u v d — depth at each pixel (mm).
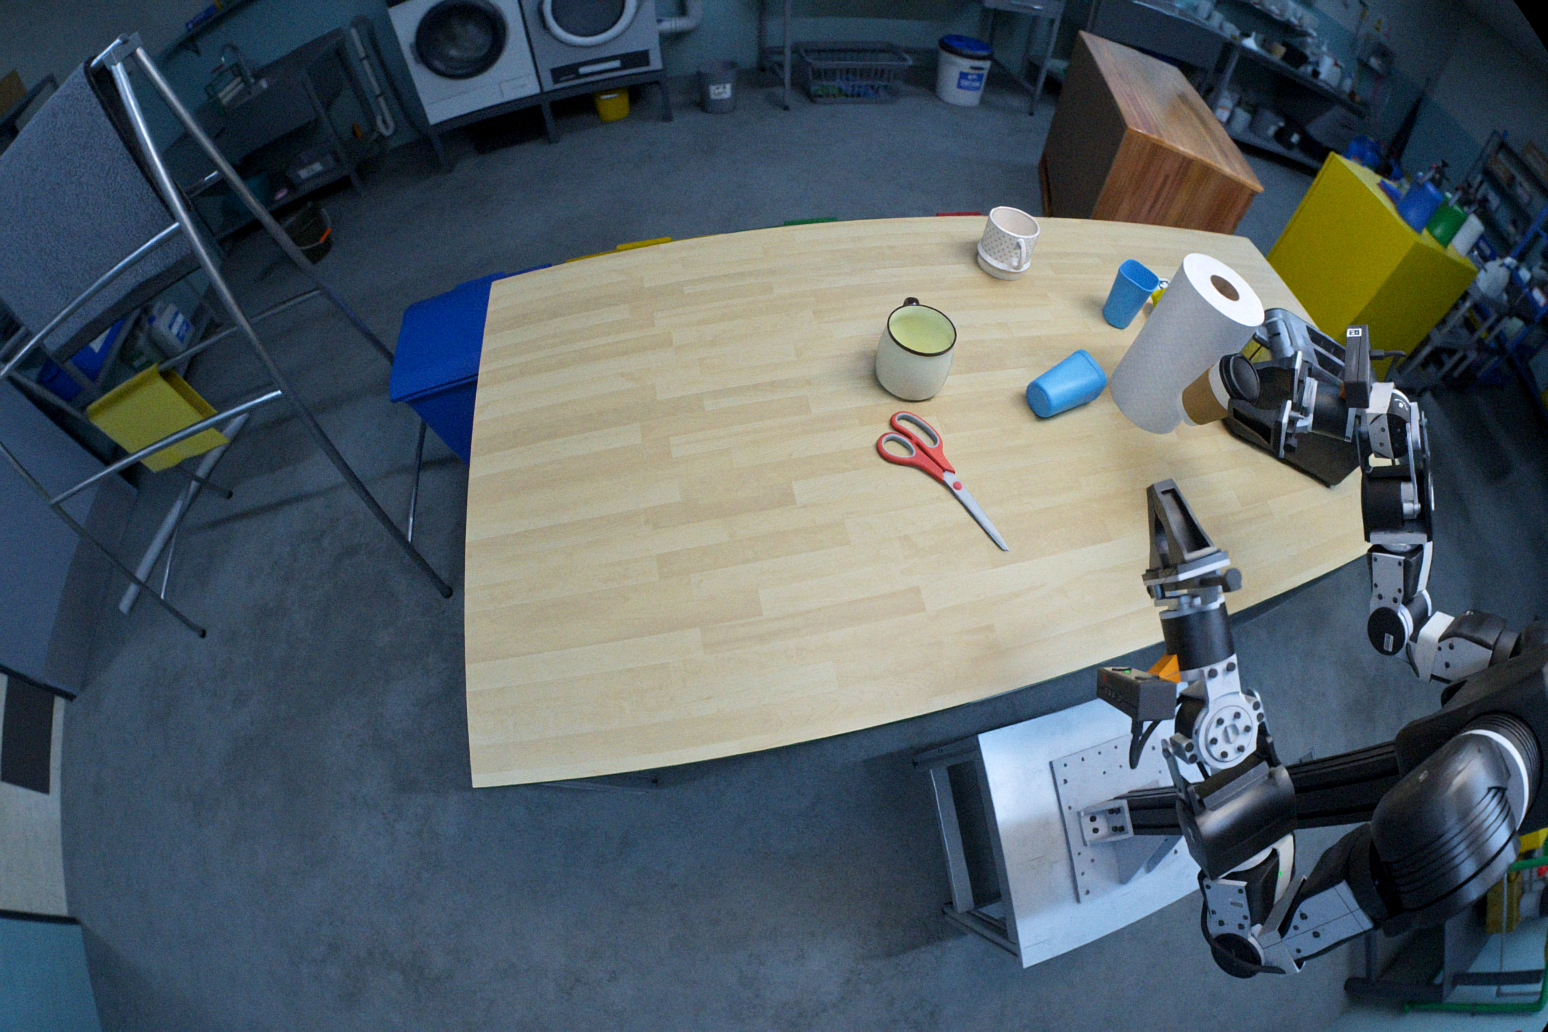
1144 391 657
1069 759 828
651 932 1130
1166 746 359
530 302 821
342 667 1397
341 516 1607
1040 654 578
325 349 1953
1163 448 687
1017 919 732
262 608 1473
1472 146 1714
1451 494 1554
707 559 634
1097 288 824
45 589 1149
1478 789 128
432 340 1201
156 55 1321
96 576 1446
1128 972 1008
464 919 1125
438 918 1121
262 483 1681
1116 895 730
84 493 1371
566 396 736
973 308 793
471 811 1244
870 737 1317
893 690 569
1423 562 337
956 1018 1010
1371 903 185
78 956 769
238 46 1659
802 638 595
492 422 724
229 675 1374
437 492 1629
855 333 770
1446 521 1491
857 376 737
